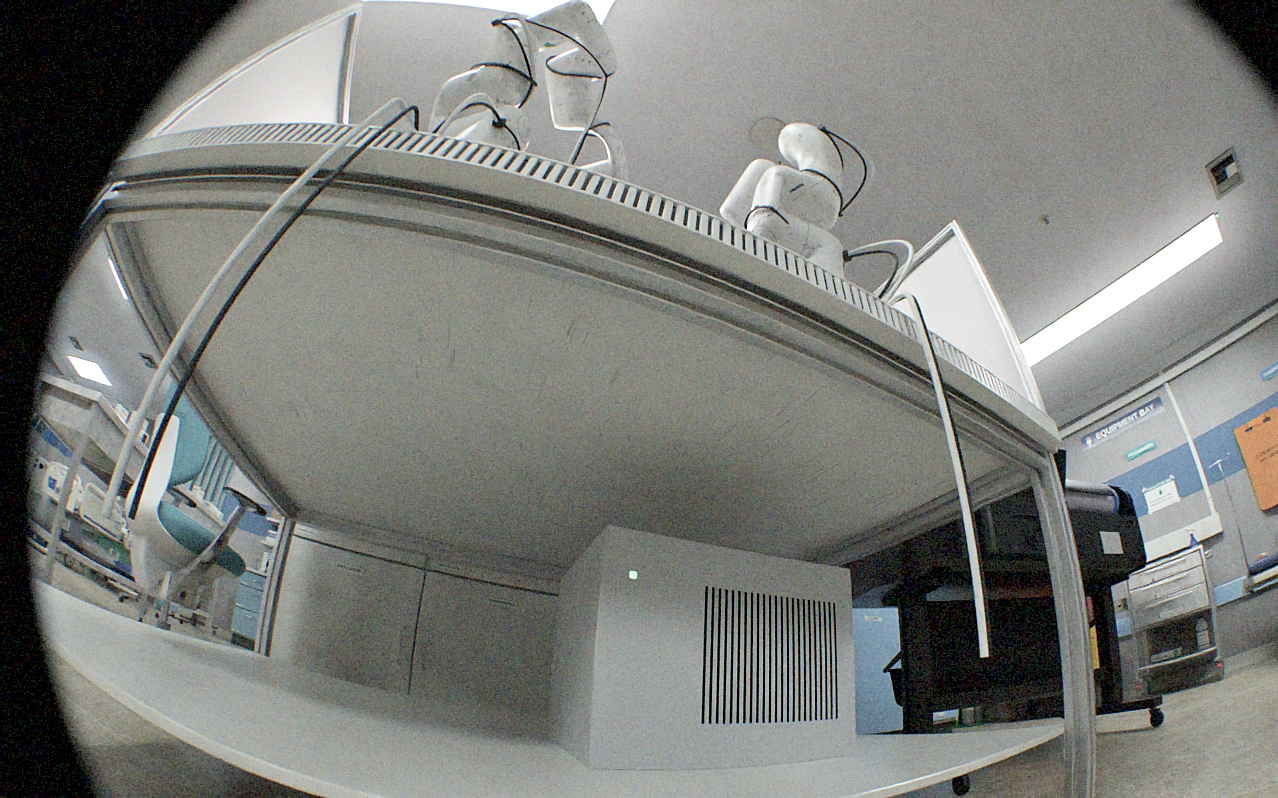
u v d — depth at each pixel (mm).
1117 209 1682
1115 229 1811
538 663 1599
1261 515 1735
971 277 983
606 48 569
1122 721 1555
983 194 1891
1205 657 1971
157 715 121
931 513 954
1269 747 382
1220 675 1545
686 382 623
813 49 1332
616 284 414
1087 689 545
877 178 1933
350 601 1319
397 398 636
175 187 159
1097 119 1240
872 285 2617
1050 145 1494
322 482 929
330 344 502
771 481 888
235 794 370
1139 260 1940
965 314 993
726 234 412
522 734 728
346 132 252
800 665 651
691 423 715
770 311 459
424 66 1209
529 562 1438
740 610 638
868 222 2197
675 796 363
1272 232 1128
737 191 877
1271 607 1528
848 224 2226
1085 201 1723
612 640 543
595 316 509
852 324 492
